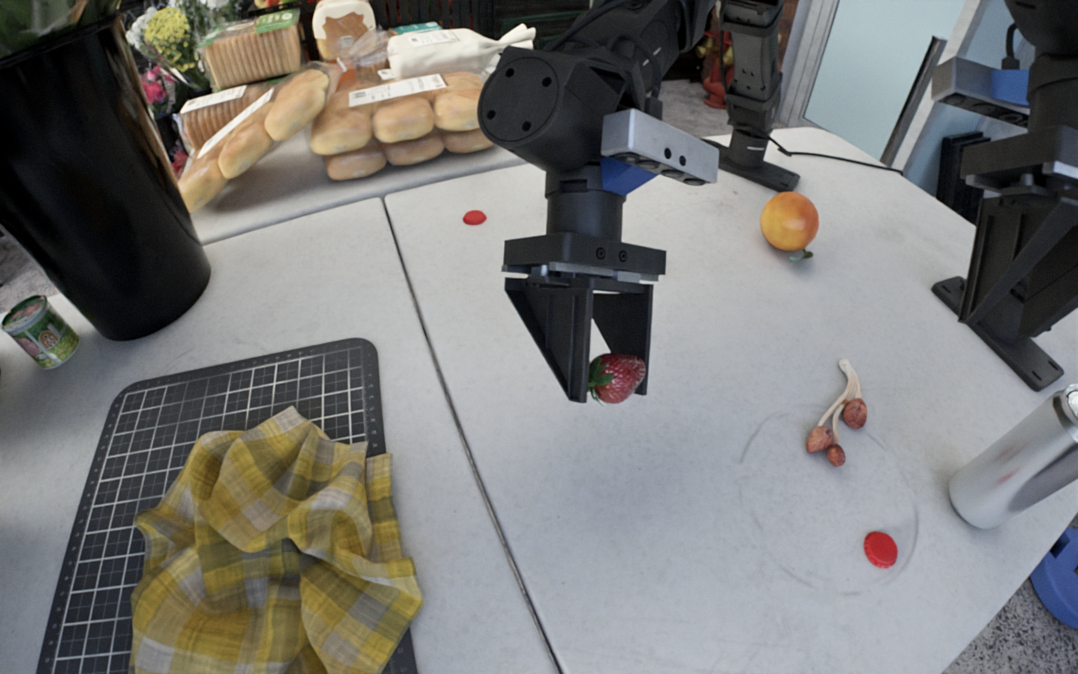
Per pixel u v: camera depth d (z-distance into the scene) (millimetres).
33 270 1718
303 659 262
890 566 306
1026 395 417
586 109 272
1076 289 201
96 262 375
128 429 375
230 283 524
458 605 299
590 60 288
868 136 2268
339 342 458
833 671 260
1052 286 218
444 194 653
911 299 523
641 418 408
